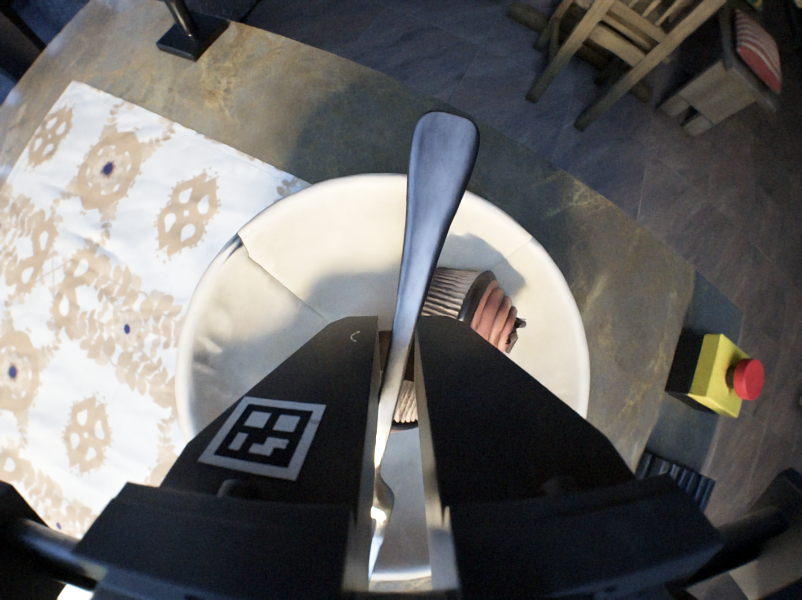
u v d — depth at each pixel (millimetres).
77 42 249
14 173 224
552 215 286
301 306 229
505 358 80
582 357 181
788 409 1176
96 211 234
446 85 1102
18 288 214
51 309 217
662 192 1182
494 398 65
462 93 1105
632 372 279
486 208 187
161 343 230
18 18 710
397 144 276
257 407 61
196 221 246
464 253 223
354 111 275
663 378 283
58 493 197
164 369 228
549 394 65
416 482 217
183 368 154
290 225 185
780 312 1235
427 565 159
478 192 279
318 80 275
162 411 223
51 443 202
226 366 187
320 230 203
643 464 262
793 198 1387
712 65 910
